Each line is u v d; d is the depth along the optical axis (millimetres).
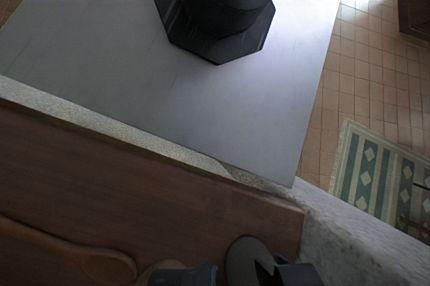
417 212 1619
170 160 269
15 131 211
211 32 250
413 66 1901
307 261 261
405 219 1523
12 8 1075
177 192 245
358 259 211
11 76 199
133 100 227
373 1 1893
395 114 1733
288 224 277
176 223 239
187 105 243
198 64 255
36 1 216
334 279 224
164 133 230
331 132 1517
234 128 255
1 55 200
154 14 250
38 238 194
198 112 245
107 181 227
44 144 216
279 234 272
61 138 221
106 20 233
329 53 1638
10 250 195
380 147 1623
